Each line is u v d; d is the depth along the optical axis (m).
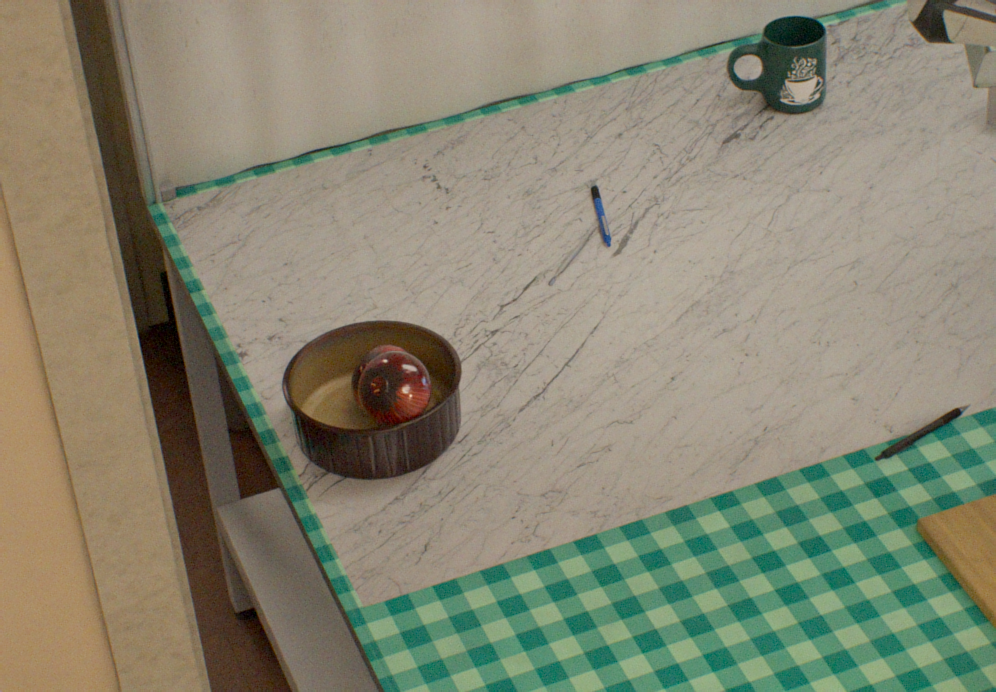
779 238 2.953
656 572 2.505
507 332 2.843
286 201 3.092
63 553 1.421
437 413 2.630
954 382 2.713
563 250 2.965
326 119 3.161
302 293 2.932
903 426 2.660
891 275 2.878
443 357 2.724
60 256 1.293
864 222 2.967
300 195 3.100
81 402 1.353
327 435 2.621
